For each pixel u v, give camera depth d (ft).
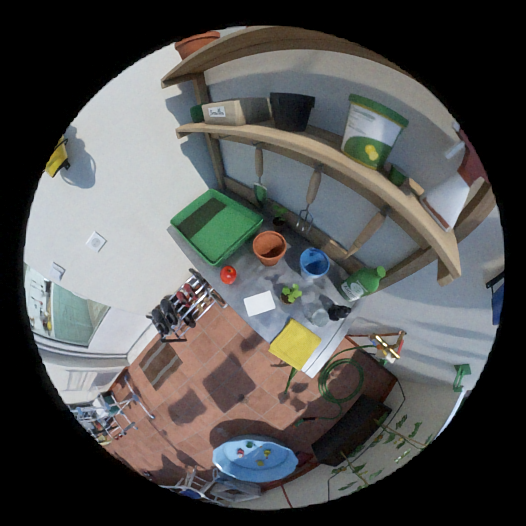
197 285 4.540
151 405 2.846
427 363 1.386
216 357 3.877
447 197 0.278
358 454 1.264
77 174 0.497
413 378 2.068
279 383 3.541
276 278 1.904
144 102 0.590
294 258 2.014
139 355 3.676
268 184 1.940
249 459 2.125
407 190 0.494
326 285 1.849
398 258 1.186
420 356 1.532
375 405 2.191
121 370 3.050
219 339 4.110
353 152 0.521
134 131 0.832
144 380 3.277
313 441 2.460
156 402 2.953
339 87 0.428
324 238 1.815
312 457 1.993
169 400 3.085
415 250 0.952
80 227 0.912
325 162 0.597
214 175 2.465
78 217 0.818
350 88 0.387
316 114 0.762
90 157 0.540
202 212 2.387
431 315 1.059
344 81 0.356
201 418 2.914
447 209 0.310
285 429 2.801
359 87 0.336
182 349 3.928
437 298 0.903
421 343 1.404
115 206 1.314
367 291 1.309
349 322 1.638
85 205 0.851
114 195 1.205
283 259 2.011
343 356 3.763
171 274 3.267
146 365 3.534
